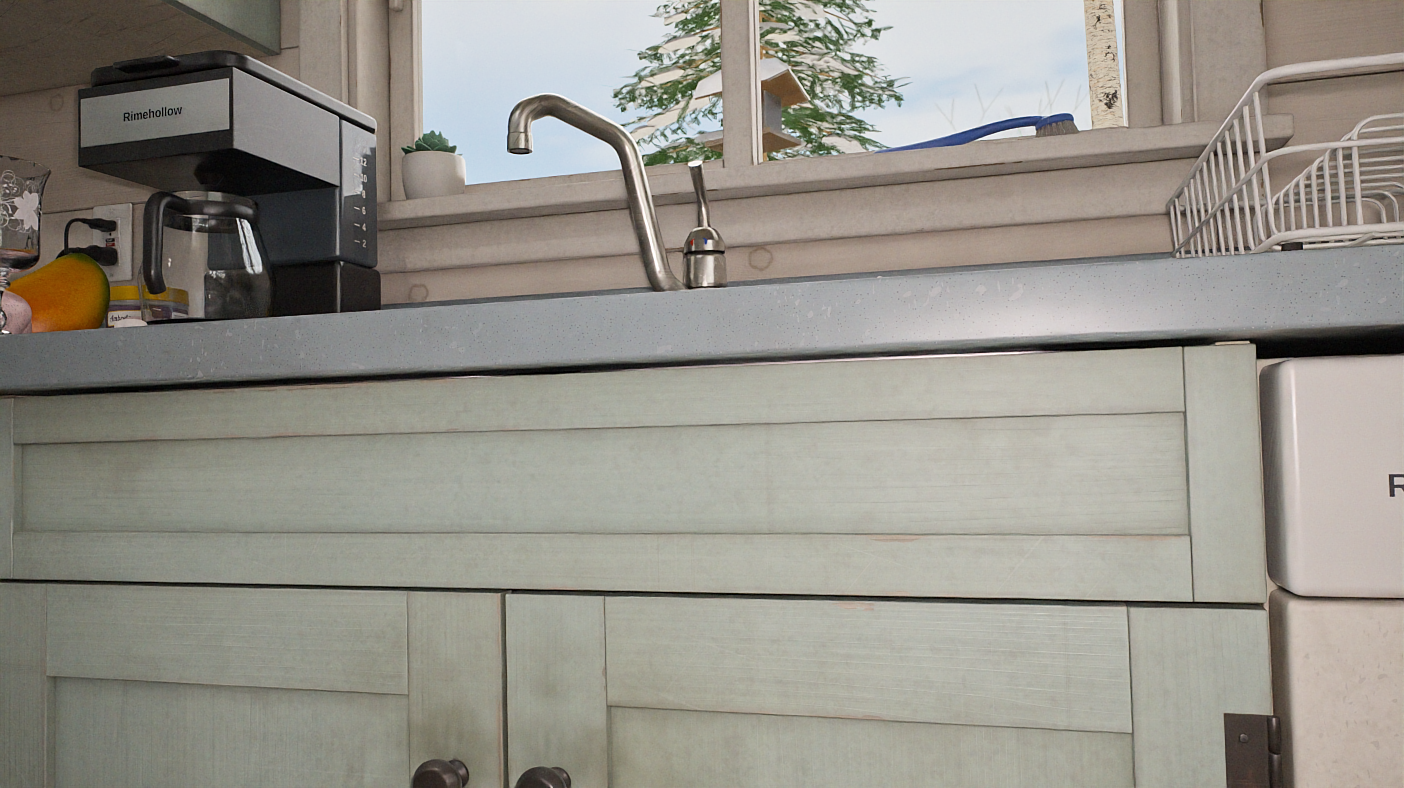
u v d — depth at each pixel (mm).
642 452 667
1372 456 532
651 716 660
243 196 1270
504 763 681
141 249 1524
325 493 732
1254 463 561
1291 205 797
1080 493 592
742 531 647
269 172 1162
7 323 914
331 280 1232
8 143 1600
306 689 723
